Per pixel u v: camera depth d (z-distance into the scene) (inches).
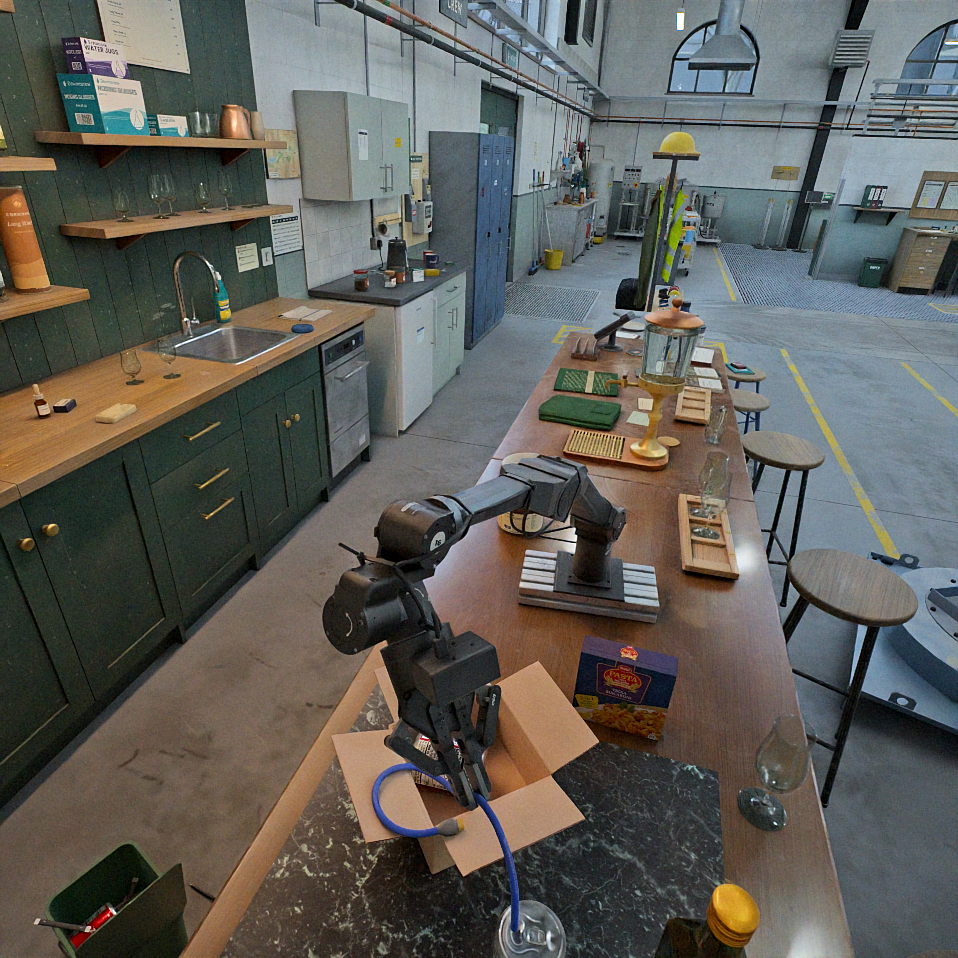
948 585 96.97
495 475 61.51
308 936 25.16
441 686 20.16
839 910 26.89
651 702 33.17
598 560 42.61
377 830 25.17
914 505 136.31
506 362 216.35
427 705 23.25
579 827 29.68
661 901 26.88
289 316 117.26
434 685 20.02
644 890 27.25
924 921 61.05
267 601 99.43
